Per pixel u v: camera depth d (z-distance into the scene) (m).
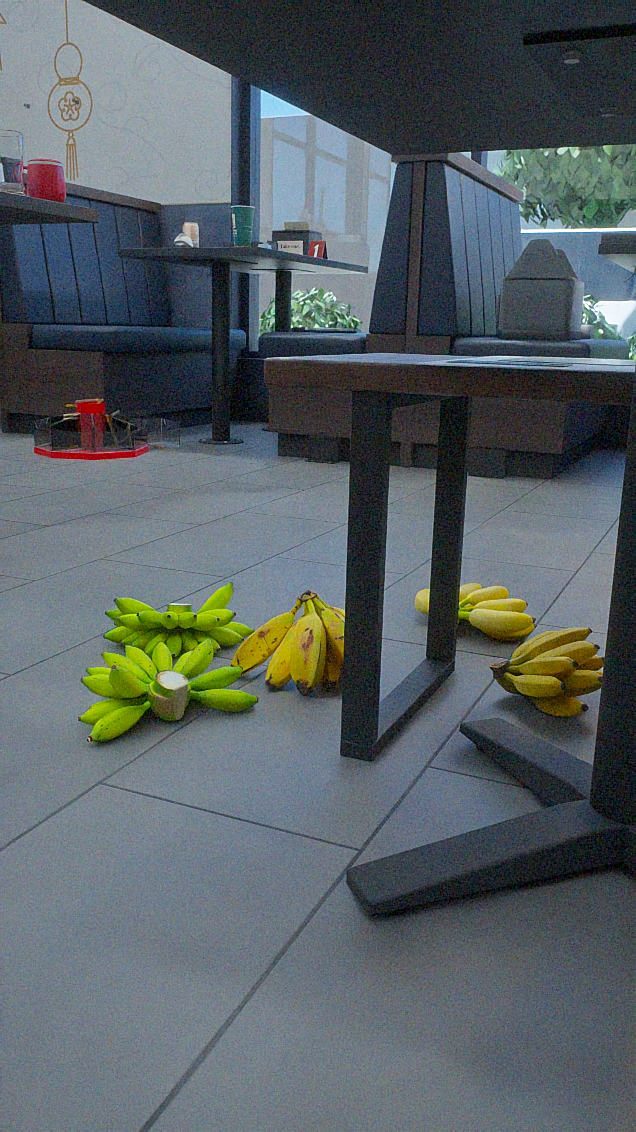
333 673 1.309
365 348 3.395
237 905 0.816
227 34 0.688
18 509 2.481
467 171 3.336
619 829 0.862
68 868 0.864
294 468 3.319
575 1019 0.691
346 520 2.451
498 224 3.767
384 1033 0.672
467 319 3.344
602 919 0.810
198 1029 0.671
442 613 1.359
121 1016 0.682
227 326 3.869
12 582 1.795
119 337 3.820
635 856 0.853
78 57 4.866
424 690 1.260
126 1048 0.652
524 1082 0.632
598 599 1.785
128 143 4.856
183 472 3.165
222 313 3.845
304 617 1.327
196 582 1.828
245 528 2.323
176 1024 0.676
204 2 0.621
